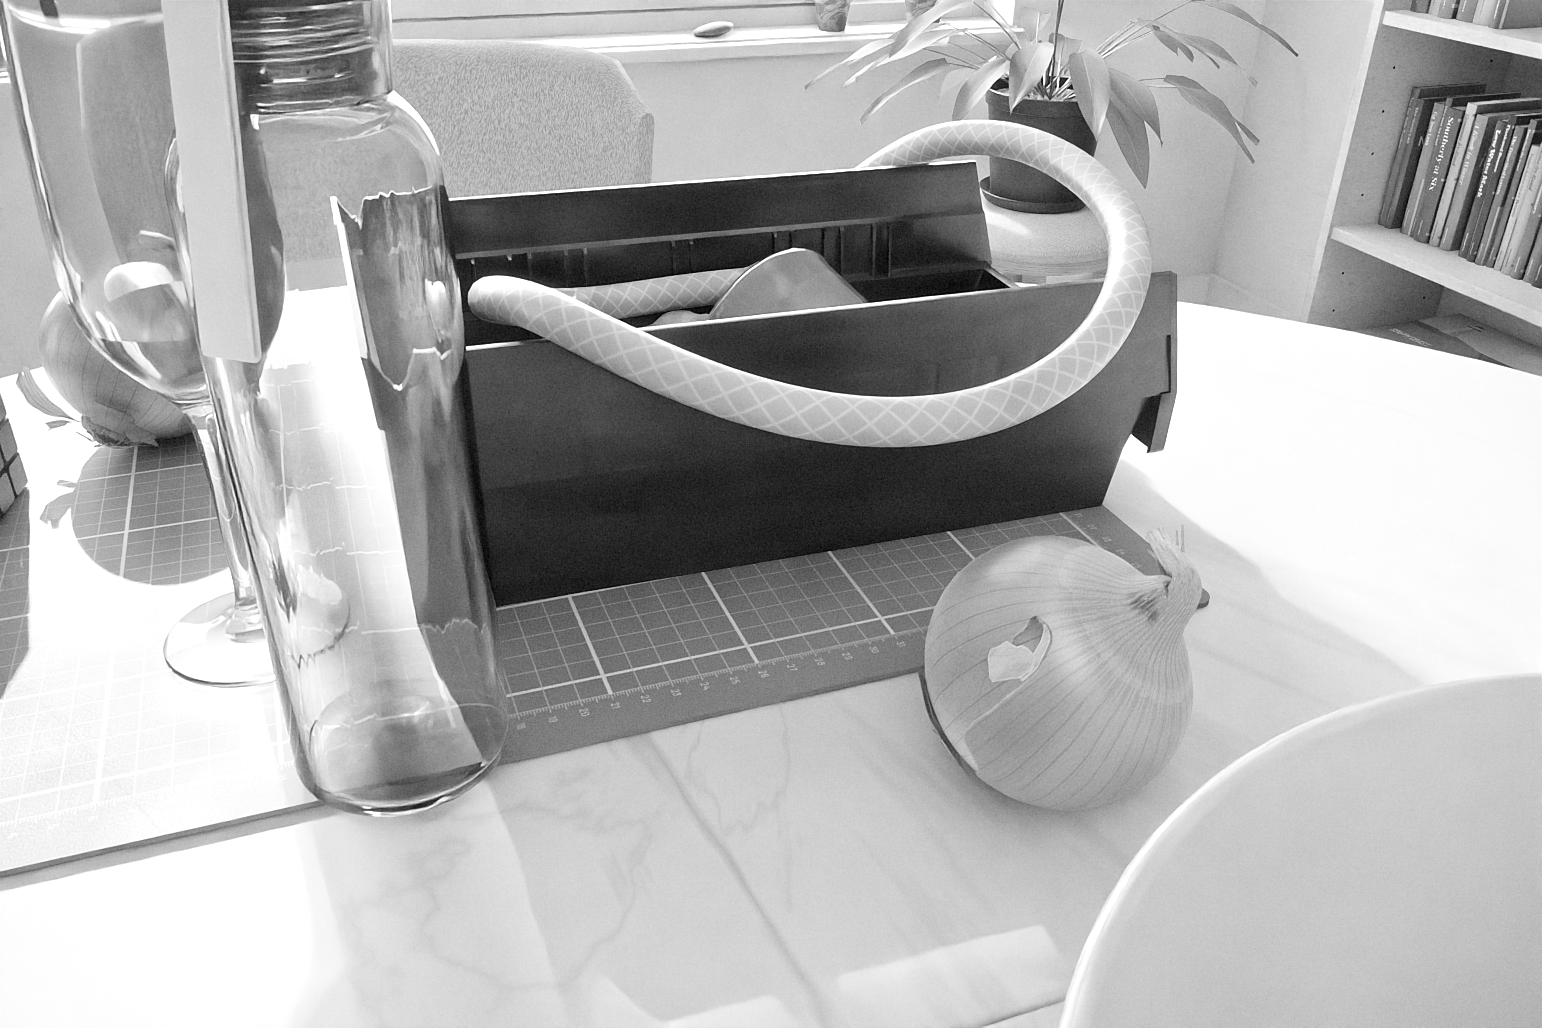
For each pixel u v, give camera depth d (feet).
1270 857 0.820
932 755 1.282
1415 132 6.361
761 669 1.385
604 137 3.692
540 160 3.786
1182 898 0.754
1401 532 1.683
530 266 1.791
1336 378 2.118
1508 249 5.976
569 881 1.128
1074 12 7.748
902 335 1.440
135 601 1.478
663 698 1.339
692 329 1.351
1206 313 2.369
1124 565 1.166
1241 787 0.795
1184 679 1.143
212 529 1.620
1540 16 5.715
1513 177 5.897
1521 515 1.728
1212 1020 0.773
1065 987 1.039
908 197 1.945
